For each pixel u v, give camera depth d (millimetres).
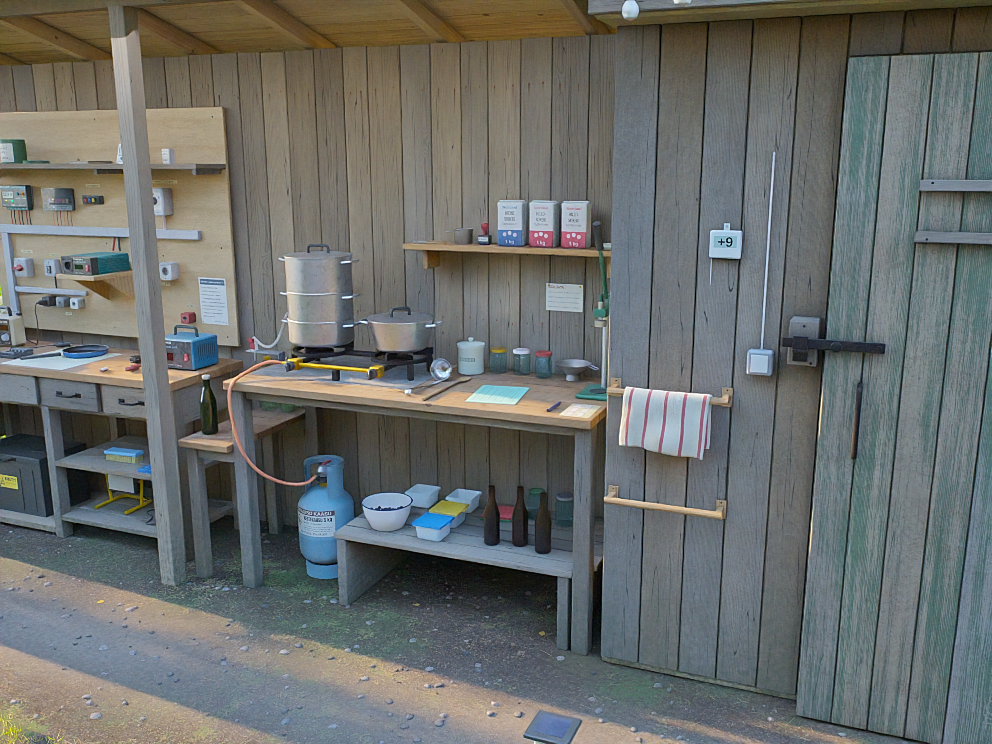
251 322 4211
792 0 2367
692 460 2919
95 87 4260
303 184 3954
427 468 4024
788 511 2838
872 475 2641
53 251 4518
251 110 3973
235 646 3324
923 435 2567
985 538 2563
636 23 2672
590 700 2985
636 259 2849
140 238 3473
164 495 3705
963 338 2477
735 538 2921
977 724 2680
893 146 2441
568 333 3646
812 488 2798
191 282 4241
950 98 2369
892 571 2678
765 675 2980
